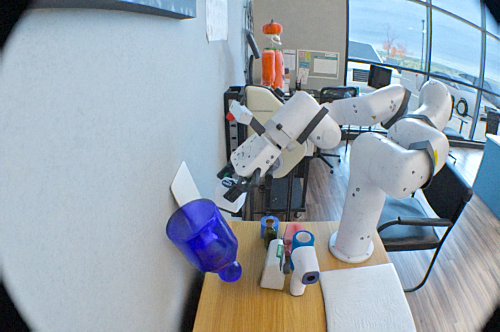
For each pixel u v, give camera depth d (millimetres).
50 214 164
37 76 136
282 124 558
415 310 1172
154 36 360
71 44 172
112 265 262
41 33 126
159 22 368
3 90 100
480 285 1154
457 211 1019
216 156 956
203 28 658
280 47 3156
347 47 3086
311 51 3139
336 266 568
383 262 560
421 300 1229
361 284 498
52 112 165
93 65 217
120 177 298
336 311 442
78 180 210
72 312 165
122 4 210
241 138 1137
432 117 480
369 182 505
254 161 558
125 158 311
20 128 126
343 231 576
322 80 3337
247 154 582
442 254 1555
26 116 131
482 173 2140
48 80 152
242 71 1812
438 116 480
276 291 511
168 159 474
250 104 1106
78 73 194
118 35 255
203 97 727
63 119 182
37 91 140
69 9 152
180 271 523
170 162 485
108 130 266
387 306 430
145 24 320
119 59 269
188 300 561
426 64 3092
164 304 411
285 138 566
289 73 3321
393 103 584
